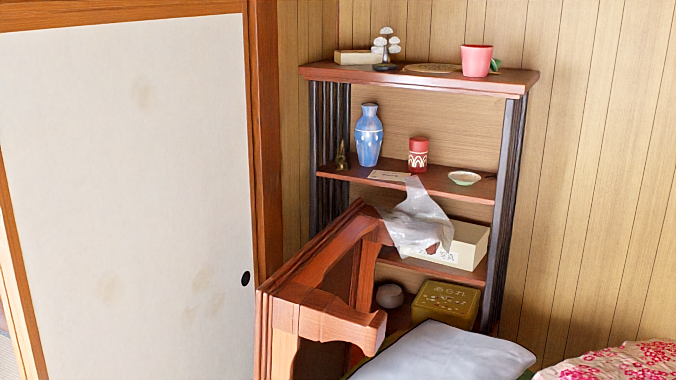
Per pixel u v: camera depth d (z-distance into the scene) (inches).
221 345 76.47
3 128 43.45
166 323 65.28
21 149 45.17
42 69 45.70
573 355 90.20
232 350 79.20
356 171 85.93
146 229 59.89
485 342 72.29
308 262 64.99
